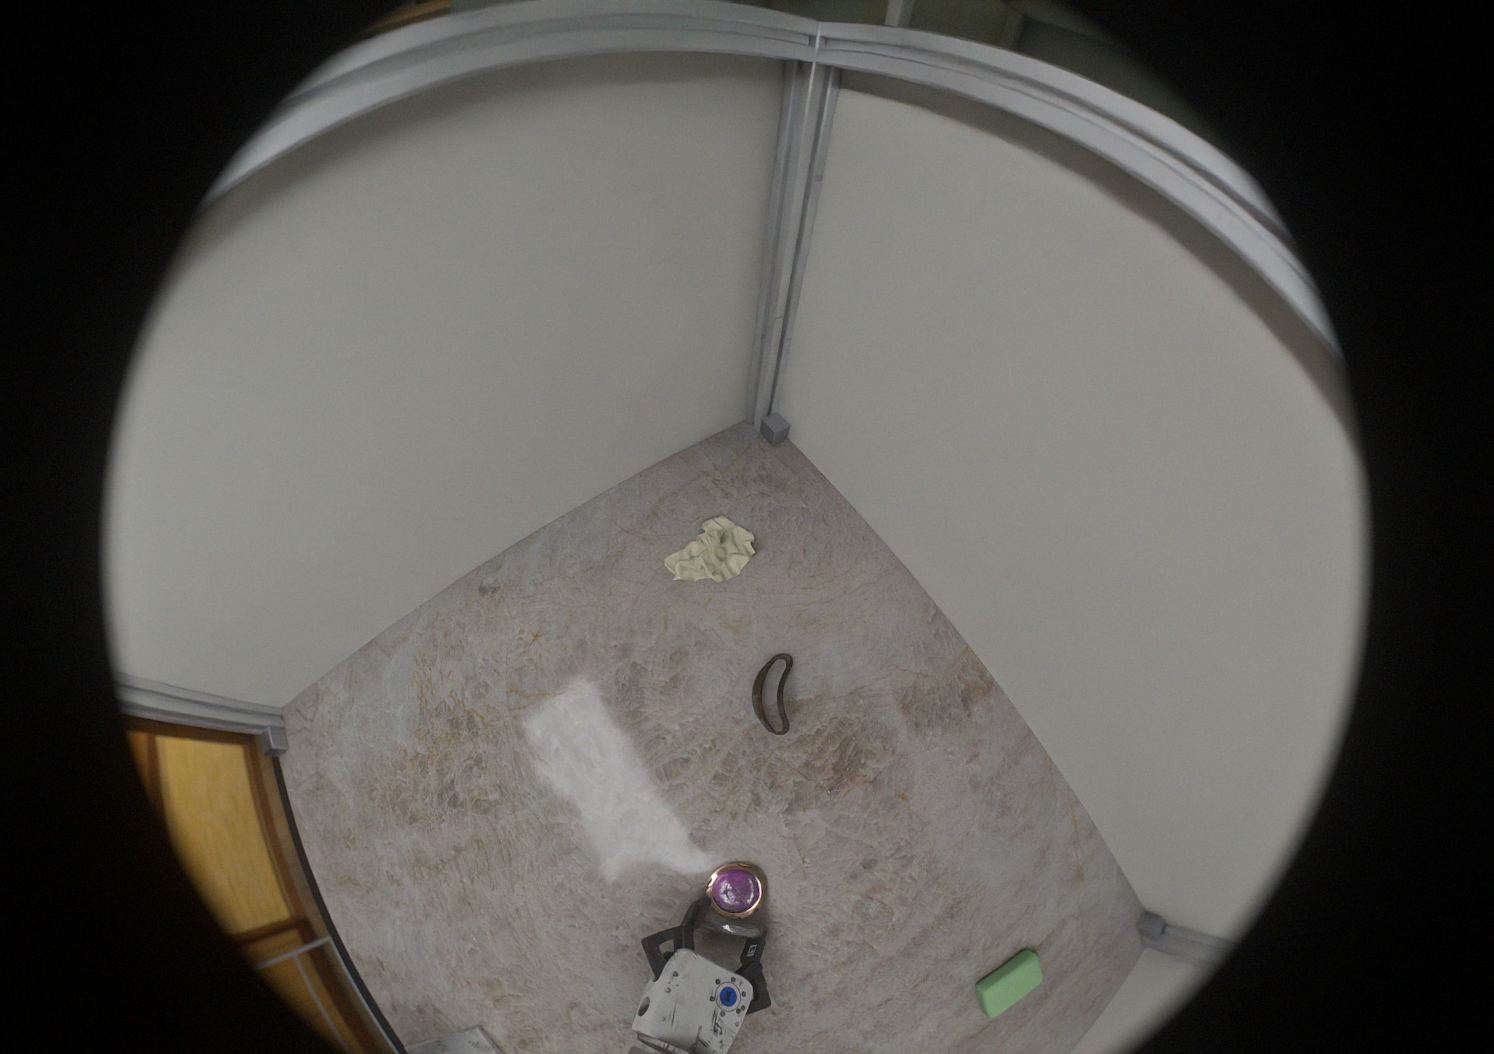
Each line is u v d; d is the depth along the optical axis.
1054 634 0.370
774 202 0.335
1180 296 0.129
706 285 0.399
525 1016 0.258
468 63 0.094
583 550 0.553
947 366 0.337
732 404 0.624
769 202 0.340
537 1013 0.263
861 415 0.486
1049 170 0.150
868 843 0.402
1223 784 0.189
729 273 0.401
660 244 0.323
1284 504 0.114
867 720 0.473
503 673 0.466
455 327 0.264
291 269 0.130
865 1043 0.265
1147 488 0.215
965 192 0.212
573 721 0.449
